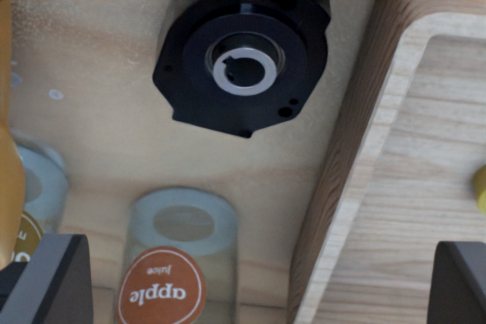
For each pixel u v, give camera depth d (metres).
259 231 0.418
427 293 0.430
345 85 0.326
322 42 0.272
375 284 0.429
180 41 0.276
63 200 0.376
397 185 0.364
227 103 0.296
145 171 0.382
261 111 0.302
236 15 0.261
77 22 0.308
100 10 0.302
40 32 0.314
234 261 0.376
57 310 0.104
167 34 0.274
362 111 0.275
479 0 0.227
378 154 0.271
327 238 0.315
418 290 0.430
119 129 0.358
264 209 0.401
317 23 0.265
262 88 0.281
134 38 0.313
